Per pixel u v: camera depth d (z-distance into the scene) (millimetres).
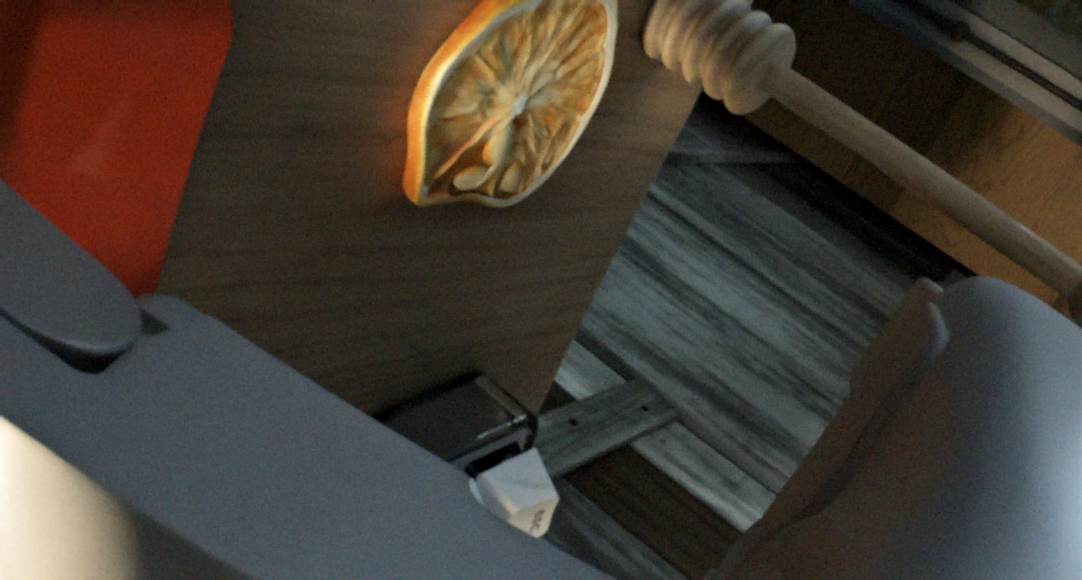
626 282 1049
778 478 872
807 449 949
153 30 88
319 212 141
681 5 192
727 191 1569
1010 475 62
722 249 1330
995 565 55
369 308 167
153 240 103
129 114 90
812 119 195
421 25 140
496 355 220
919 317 98
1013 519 58
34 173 81
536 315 227
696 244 1283
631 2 187
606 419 797
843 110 193
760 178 1738
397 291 172
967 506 60
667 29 193
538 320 230
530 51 162
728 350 1047
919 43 668
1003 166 1539
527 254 208
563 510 676
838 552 60
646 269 1111
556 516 665
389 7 131
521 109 169
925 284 145
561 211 211
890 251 1806
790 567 65
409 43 139
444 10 142
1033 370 76
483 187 175
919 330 93
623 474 763
